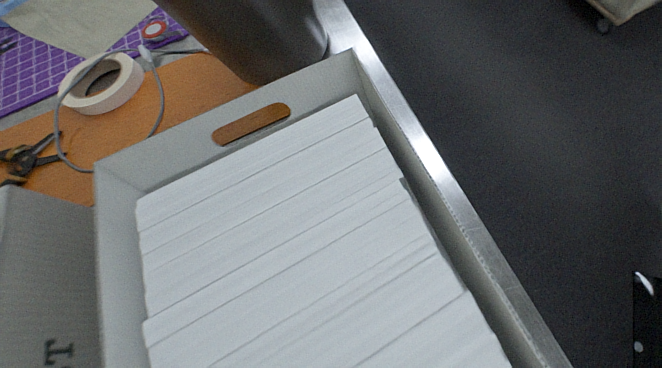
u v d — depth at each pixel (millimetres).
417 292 265
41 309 279
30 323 267
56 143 463
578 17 1685
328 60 379
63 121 494
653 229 1148
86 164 455
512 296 356
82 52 565
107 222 298
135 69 518
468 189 1248
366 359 269
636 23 1650
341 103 361
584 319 1021
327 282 270
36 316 273
